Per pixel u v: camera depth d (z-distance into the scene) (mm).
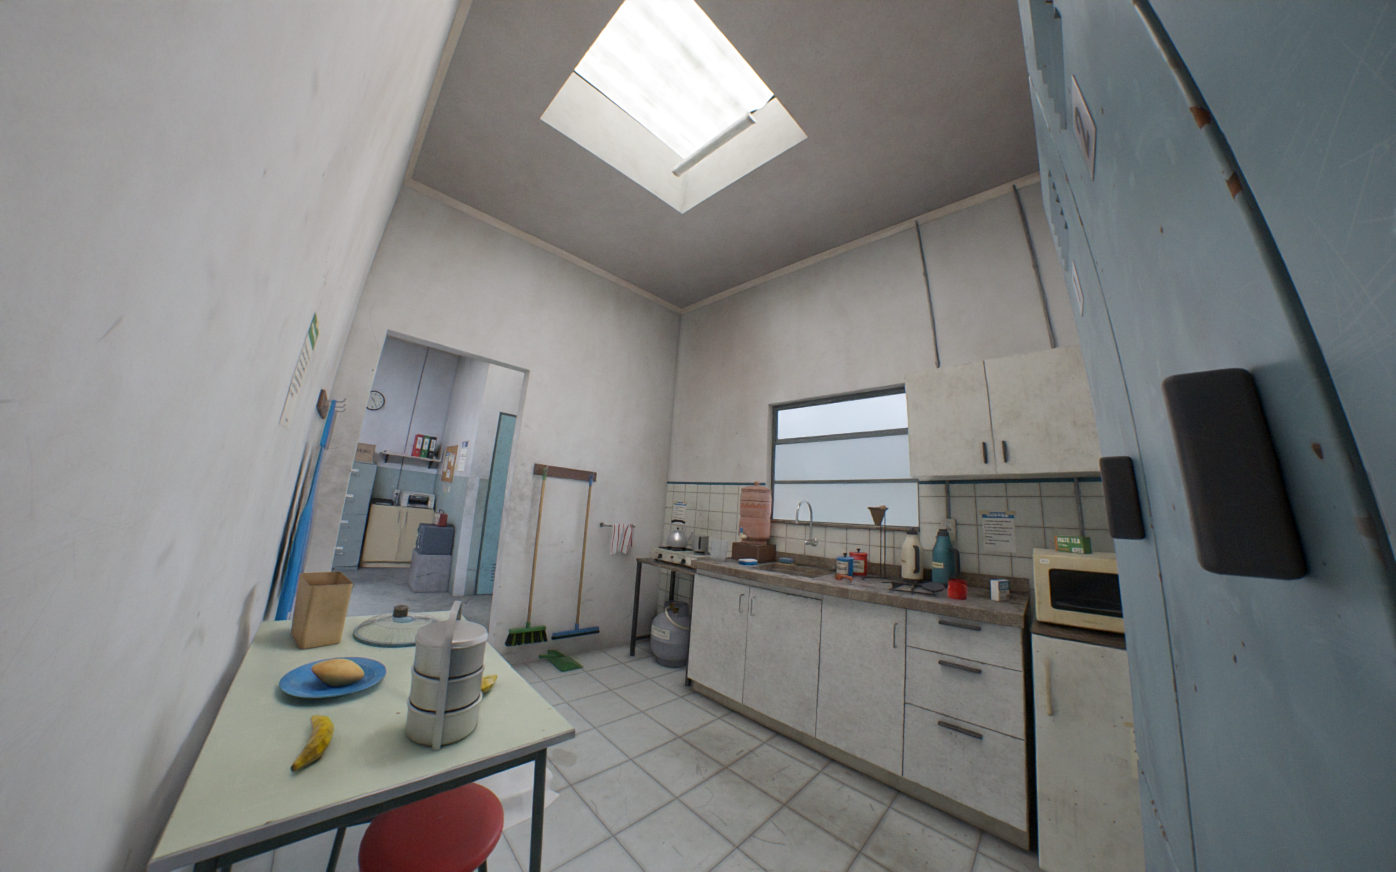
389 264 2295
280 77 308
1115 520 313
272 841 436
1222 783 168
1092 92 217
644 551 3421
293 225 502
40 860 222
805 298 3040
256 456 665
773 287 3307
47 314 156
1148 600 304
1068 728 1077
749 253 3078
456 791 825
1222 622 162
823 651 1819
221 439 453
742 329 3464
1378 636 76
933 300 2303
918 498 2190
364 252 1585
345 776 514
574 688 2270
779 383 3052
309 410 1288
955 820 1289
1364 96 60
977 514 1887
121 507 258
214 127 242
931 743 1392
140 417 258
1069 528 1591
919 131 1838
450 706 643
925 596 1608
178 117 202
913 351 2339
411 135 1729
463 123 1985
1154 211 173
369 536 4496
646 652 2994
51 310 157
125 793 343
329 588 940
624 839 1186
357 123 648
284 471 1043
